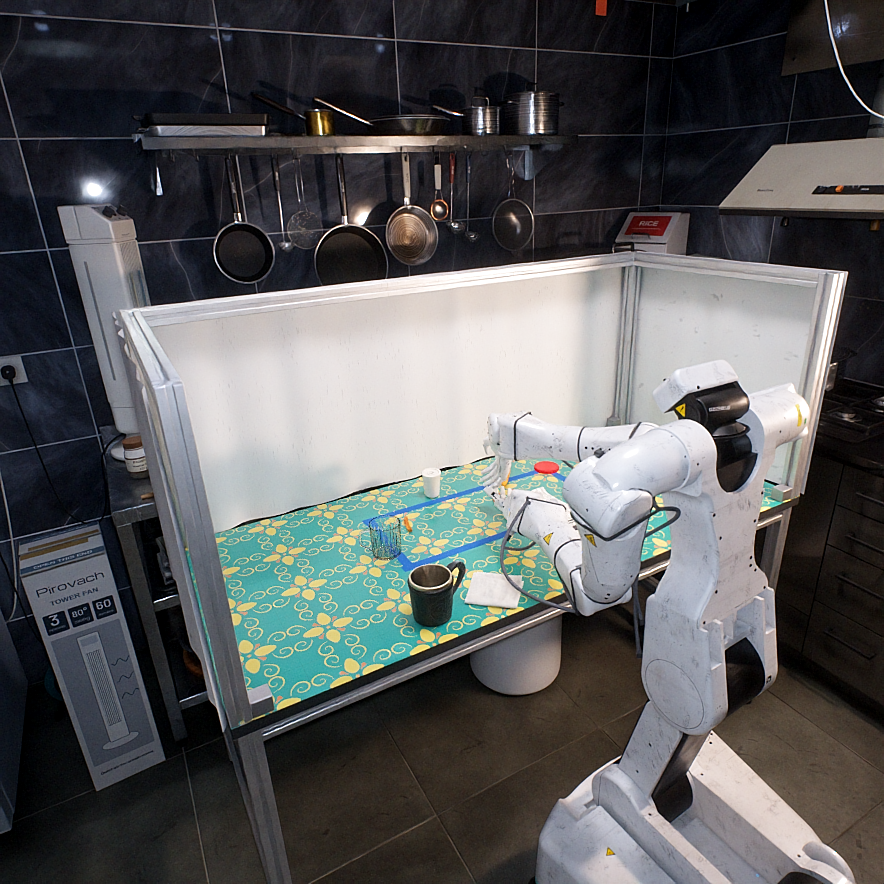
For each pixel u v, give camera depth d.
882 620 1.893
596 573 1.001
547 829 1.338
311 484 1.847
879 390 2.257
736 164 2.631
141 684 1.864
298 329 1.680
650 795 1.315
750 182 2.100
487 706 2.141
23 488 2.095
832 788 1.812
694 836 1.350
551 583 1.470
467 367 1.986
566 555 1.191
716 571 1.041
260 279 2.124
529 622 1.426
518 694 2.160
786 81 2.380
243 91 2.033
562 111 2.610
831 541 1.982
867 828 1.699
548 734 2.024
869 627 1.933
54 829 1.784
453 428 2.040
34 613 1.640
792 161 2.037
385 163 2.327
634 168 2.881
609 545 0.932
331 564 1.578
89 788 1.903
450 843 1.704
